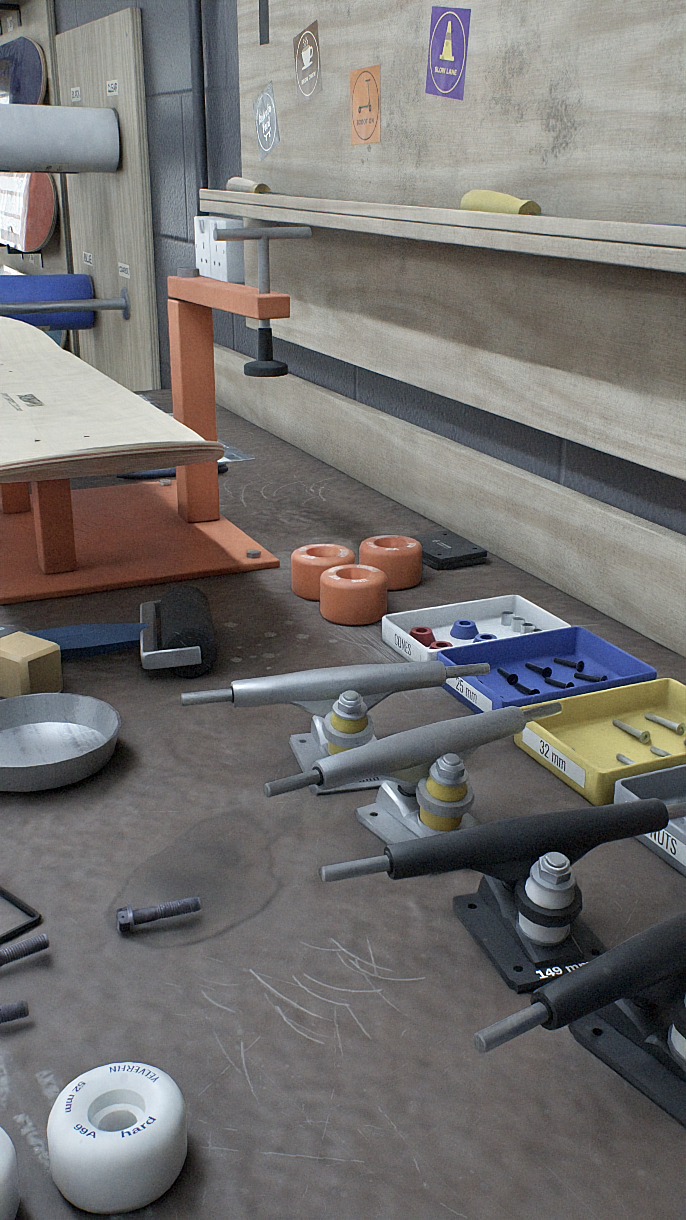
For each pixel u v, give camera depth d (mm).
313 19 1401
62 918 628
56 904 640
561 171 1009
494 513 1192
